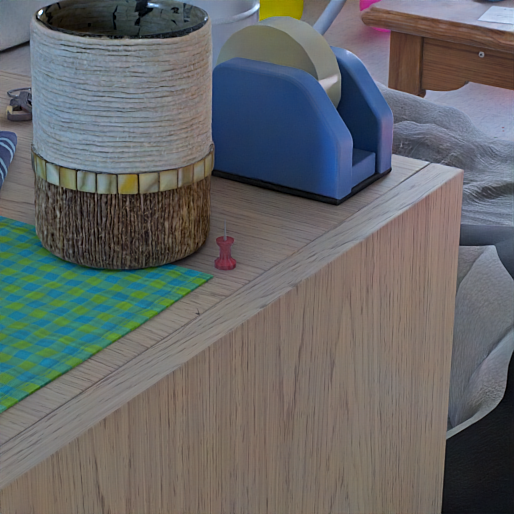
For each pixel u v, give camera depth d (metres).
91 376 0.548
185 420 0.568
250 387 0.606
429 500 0.804
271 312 0.606
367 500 0.733
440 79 2.620
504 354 1.102
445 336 0.770
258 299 0.607
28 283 0.617
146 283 0.617
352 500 0.717
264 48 0.709
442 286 0.751
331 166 0.691
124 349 0.567
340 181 0.693
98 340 0.571
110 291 0.610
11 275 0.624
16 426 0.515
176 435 0.565
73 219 0.617
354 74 0.715
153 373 0.550
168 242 0.623
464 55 2.577
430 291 0.740
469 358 1.181
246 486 0.622
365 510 0.733
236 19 2.611
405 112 2.070
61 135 0.606
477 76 2.576
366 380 0.699
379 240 0.677
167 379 0.550
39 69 0.607
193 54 0.603
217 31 2.602
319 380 0.657
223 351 0.580
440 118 2.057
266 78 0.693
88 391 0.538
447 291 0.758
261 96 0.698
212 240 0.661
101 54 0.586
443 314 0.761
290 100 0.690
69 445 0.507
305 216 0.686
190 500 0.585
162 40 0.589
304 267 0.635
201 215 0.636
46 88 0.605
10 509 0.487
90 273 0.626
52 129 0.608
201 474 0.588
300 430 0.653
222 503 0.608
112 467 0.532
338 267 0.648
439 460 0.803
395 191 0.714
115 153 0.601
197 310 0.598
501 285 1.176
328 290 0.645
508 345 1.111
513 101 3.565
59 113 0.603
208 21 0.615
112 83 0.590
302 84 0.685
